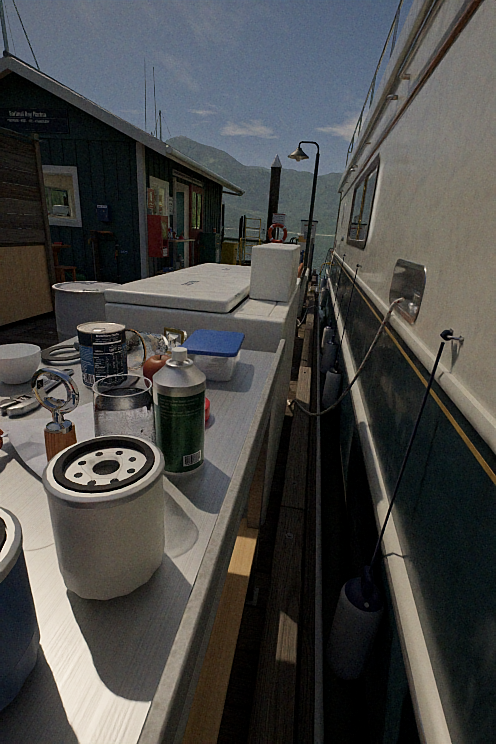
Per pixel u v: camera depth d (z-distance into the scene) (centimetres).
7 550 22.4
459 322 87.2
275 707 88.5
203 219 1022.4
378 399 165.1
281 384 146.7
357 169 421.4
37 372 35.4
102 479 29.9
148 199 643.7
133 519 29.2
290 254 139.8
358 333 253.5
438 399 94.2
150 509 30.5
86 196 681.9
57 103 633.9
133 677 27.0
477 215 84.4
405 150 171.8
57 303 248.3
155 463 31.5
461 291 88.2
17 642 23.6
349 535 214.3
